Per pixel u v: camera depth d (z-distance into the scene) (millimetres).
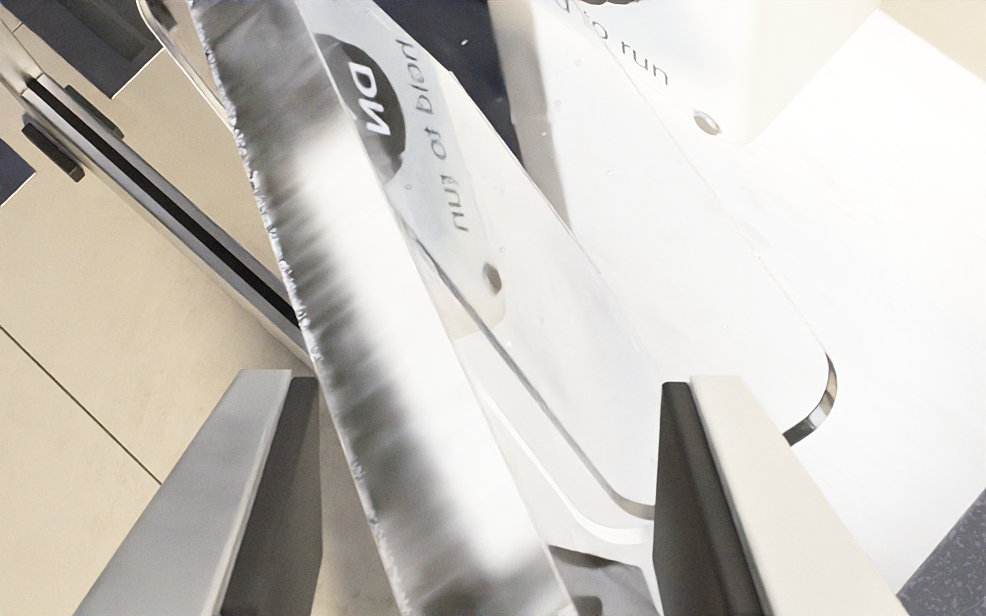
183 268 1456
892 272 437
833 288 481
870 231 425
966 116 338
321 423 1387
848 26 305
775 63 282
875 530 678
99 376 1429
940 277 415
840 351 523
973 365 446
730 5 259
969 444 501
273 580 86
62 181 1503
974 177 357
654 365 209
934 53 327
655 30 290
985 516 390
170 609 77
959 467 527
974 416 478
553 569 89
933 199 381
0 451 1416
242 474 92
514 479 94
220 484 91
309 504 104
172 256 1461
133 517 1379
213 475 92
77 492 1394
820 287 489
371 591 1331
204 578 80
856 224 429
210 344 1426
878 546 696
